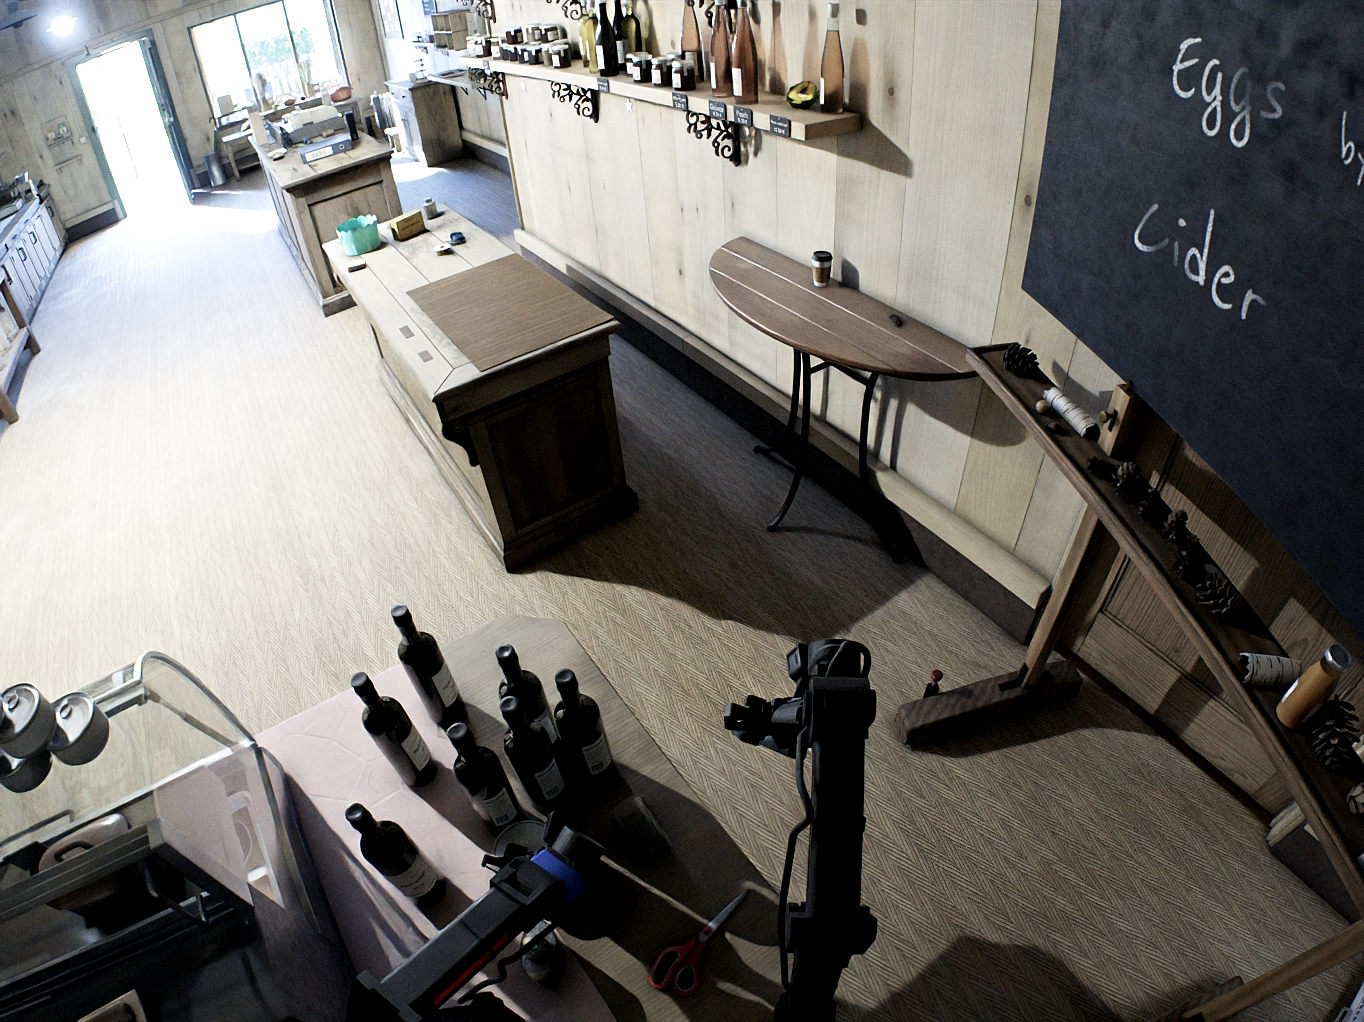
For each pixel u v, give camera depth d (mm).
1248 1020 1250
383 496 3034
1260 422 987
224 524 2973
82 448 3590
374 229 3052
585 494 2722
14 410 3951
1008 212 1671
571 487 2664
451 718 1359
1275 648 1007
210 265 5607
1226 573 1602
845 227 2192
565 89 2988
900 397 2323
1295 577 1423
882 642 2305
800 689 901
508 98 3849
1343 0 614
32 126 6370
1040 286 1561
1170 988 1371
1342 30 636
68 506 3179
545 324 2367
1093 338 1406
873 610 2406
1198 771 1806
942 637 2295
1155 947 1460
